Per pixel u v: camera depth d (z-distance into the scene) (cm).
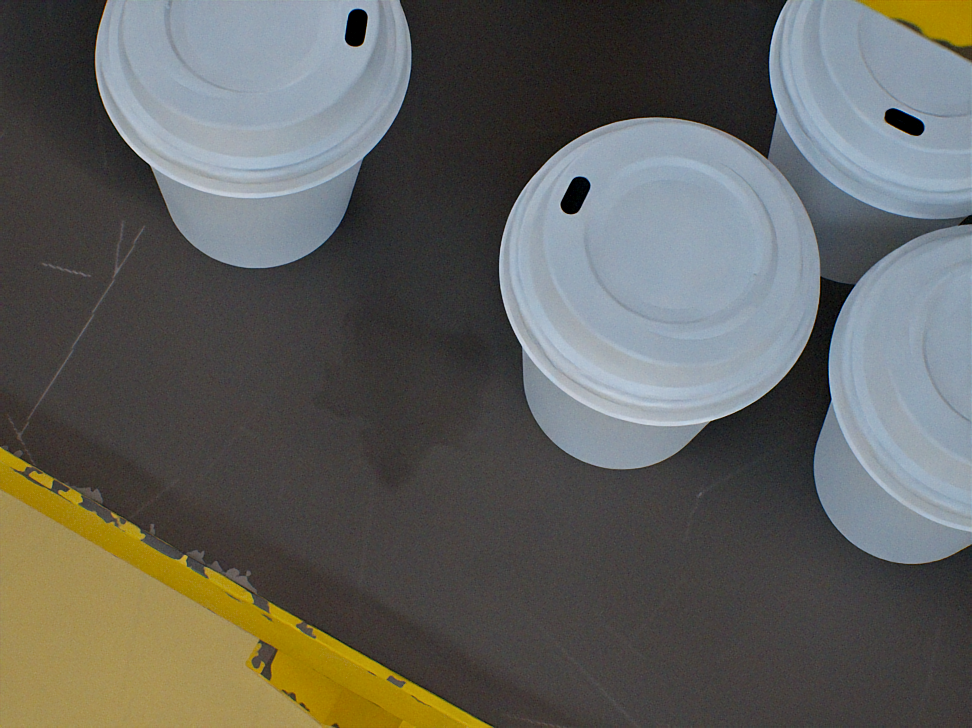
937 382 68.6
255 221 75.8
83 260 80.9
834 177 72.9
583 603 78.5
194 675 97.8
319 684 80.3
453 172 83.0
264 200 73.7
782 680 78.1
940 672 78.6
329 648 74.3
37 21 83.6
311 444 79.5
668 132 70.1
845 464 74.5
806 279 70.6
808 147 73.0
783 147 77.3
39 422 78.9
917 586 79.5
